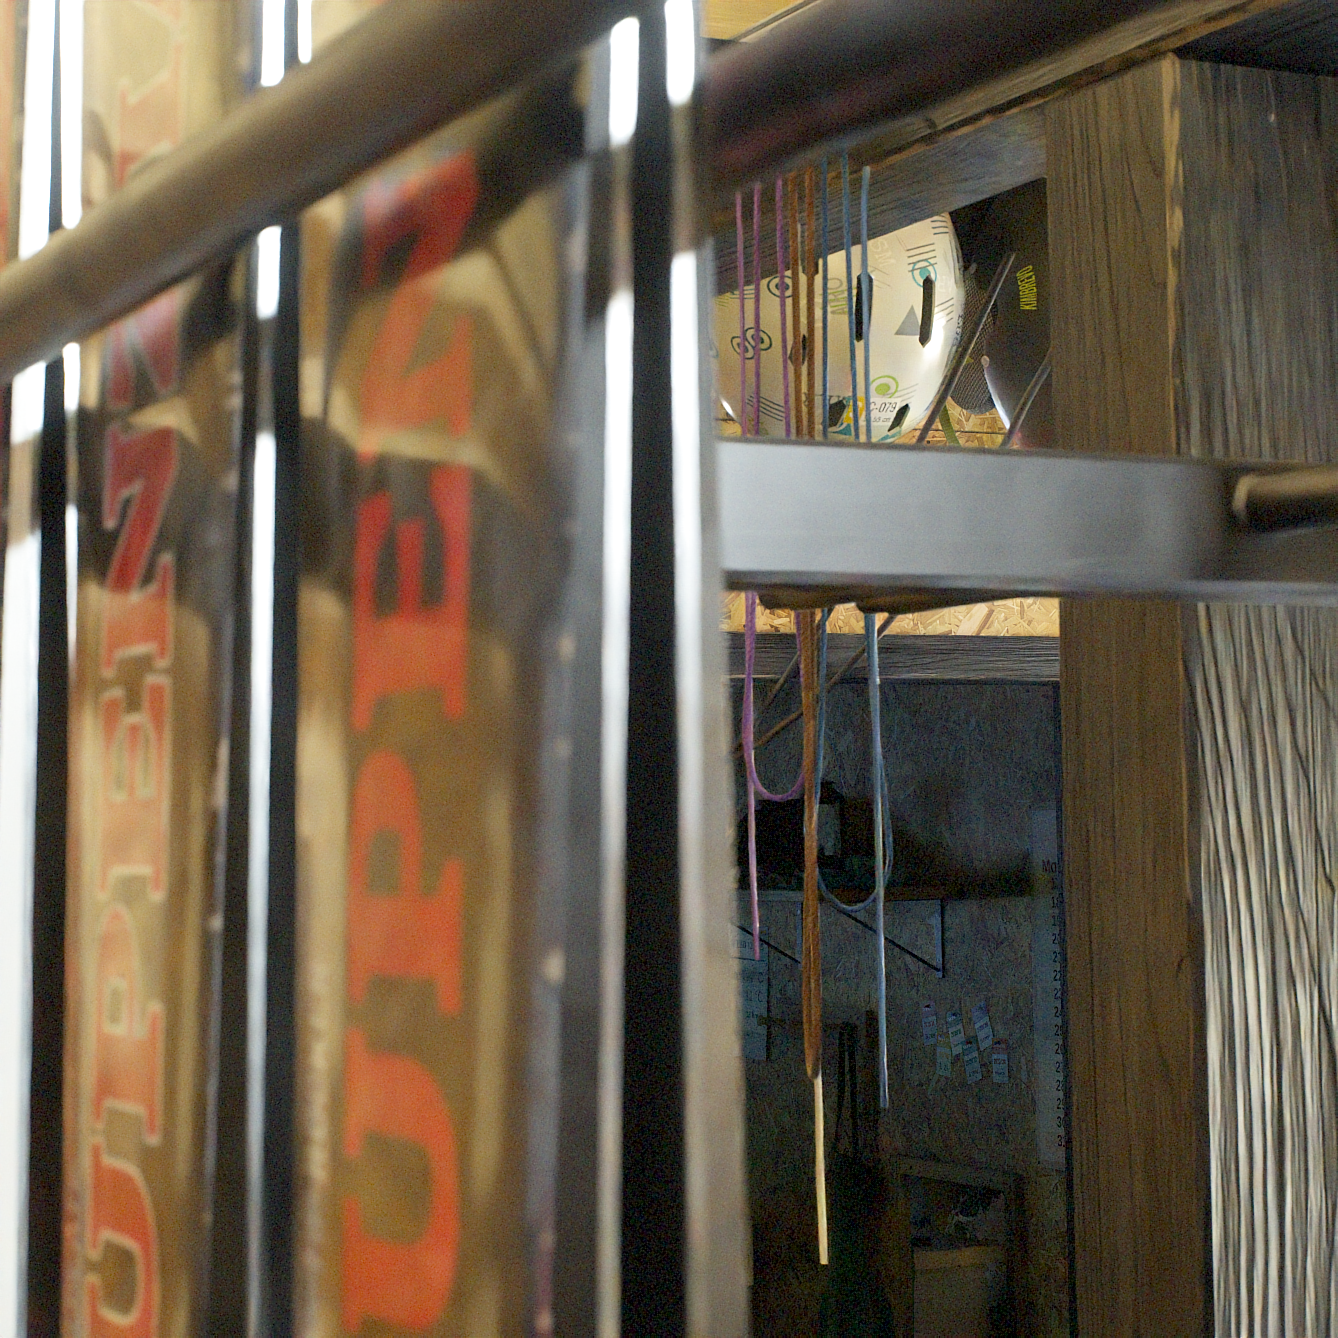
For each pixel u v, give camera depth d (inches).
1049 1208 226.37
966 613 192.15
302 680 17.61
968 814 237.05
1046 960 226.16
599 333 14.46
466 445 15.50
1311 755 51.26
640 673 15.01
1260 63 51.87
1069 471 34.33
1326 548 35.88
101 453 21.72
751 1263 266.20
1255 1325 50.03
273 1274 19.98
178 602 19.89
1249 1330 49.97
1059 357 53.69
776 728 72.17
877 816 57.99
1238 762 50.58
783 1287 263.34
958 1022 237.93
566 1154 14.31
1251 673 50.81
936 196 62.60
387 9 14.16
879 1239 248.67
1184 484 35.02
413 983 15.82
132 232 17.86
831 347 83.96
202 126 19.87
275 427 19.86
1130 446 51.72
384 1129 16.10
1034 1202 228.19
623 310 14.50
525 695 14.70
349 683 16.89
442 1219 15.32
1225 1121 50.01
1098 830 52.47
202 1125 19.03
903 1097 245.47
